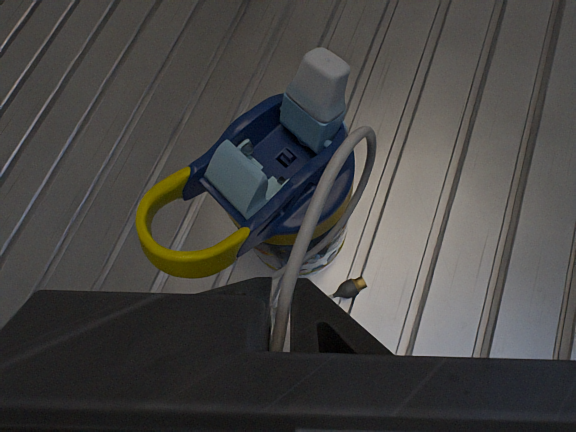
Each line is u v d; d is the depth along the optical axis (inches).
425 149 11.74
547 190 10.85
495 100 12.00
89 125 13.66
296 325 3.03
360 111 12.47
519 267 10.26
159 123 13.31
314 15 14.06
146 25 15.37
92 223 12.32
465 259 10.50
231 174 5.41
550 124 11.50
